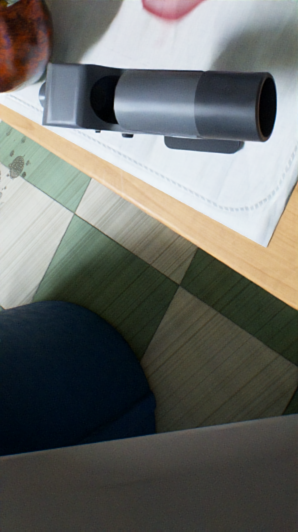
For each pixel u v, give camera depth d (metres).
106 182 0.404
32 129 0.433
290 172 0.353
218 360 1.286
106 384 1.203
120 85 0.289
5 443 0.926
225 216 0.367
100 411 1.147
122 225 1.408
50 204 1.496
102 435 1.101
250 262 0.359
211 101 0.267
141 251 1.383
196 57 0.385
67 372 1.140
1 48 0.381
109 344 1.304
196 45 0.385
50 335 1.211
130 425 1.189
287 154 0.355
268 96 0.286
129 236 1.399
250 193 0.362
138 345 1.365
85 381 1.159
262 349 1.250
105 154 0.405
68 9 0.429
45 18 0.394
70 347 1.209
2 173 1.565
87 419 1.106
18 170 1.543
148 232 1.380
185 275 1.334
